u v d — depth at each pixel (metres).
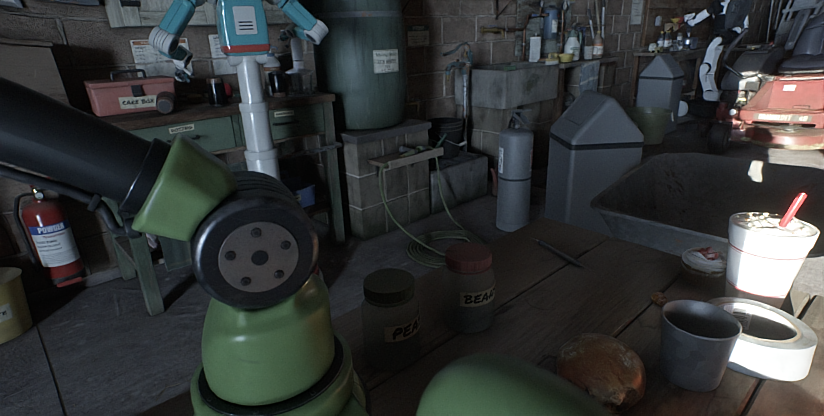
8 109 0.238
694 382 0.548
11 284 2.015
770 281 0.656
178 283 2.450
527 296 0.761
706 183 1.993
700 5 7.046
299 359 0.319
